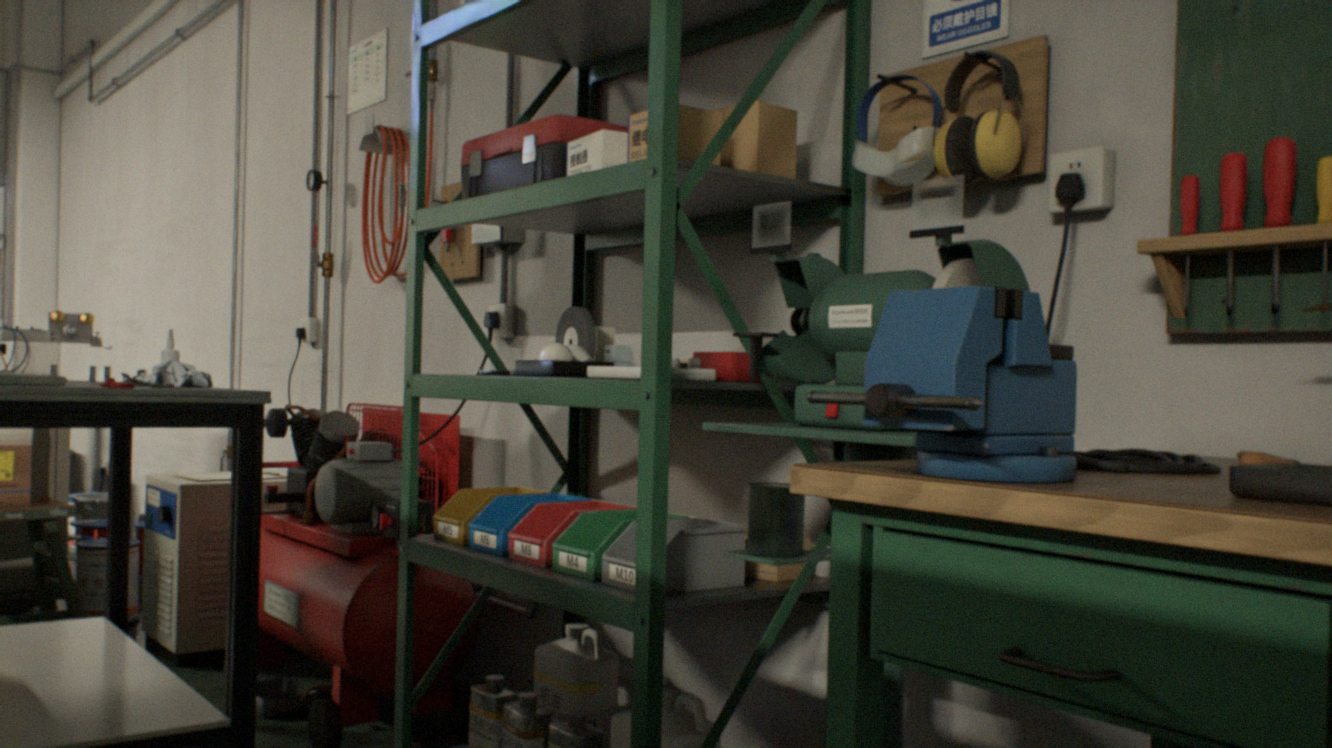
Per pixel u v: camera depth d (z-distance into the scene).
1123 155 1.666
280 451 4.341
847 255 2.073
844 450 2.033
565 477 2.720
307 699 3.129
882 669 1.172
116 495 3.114
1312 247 1.427
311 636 2.904
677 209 1.809
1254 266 1.486
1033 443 1.049
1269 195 1.421
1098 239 1.694
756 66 2.288
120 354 6.288
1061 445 1.074
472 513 2.369
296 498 3.210
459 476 3.228
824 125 2.137
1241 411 1.527
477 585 3.136
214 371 4.989
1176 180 1.569
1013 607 1.003
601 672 2.461
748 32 2.278
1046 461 1.017
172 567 3.602
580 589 1.935
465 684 2.998
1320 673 0.808
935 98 1.839
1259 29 1.488
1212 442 1.557
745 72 2.313
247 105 4.708
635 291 2.592
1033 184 1.783
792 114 2.055
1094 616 0.943
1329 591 0.808
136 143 6.096
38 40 7.546
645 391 1.803
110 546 3.110
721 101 2.370
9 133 7.599
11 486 3.897
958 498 1.019
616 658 2.492
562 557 2.065
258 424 2.272
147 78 5.942
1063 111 1.744
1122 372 1.661
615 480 2.639
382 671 2.738
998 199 1.833
